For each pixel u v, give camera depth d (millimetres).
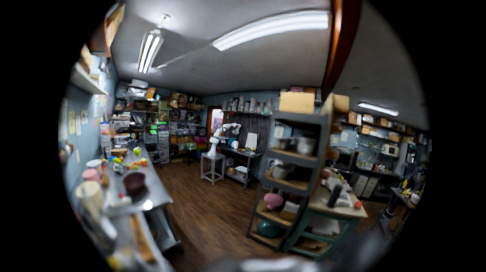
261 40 825
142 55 734
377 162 1651
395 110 783
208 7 416
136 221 254
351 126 2218
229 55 1172
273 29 606
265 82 1980
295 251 727
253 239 1020
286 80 1695
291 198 866
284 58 1070
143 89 1780
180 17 461
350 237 692
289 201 876
